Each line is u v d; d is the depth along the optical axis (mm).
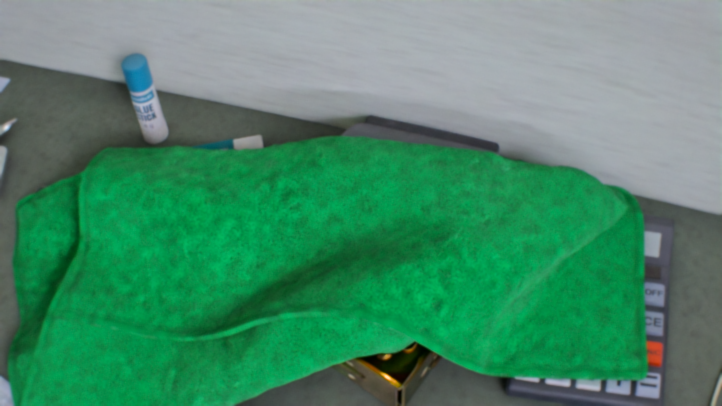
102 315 564
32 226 646
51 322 563
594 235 577
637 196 650
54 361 550
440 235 533
